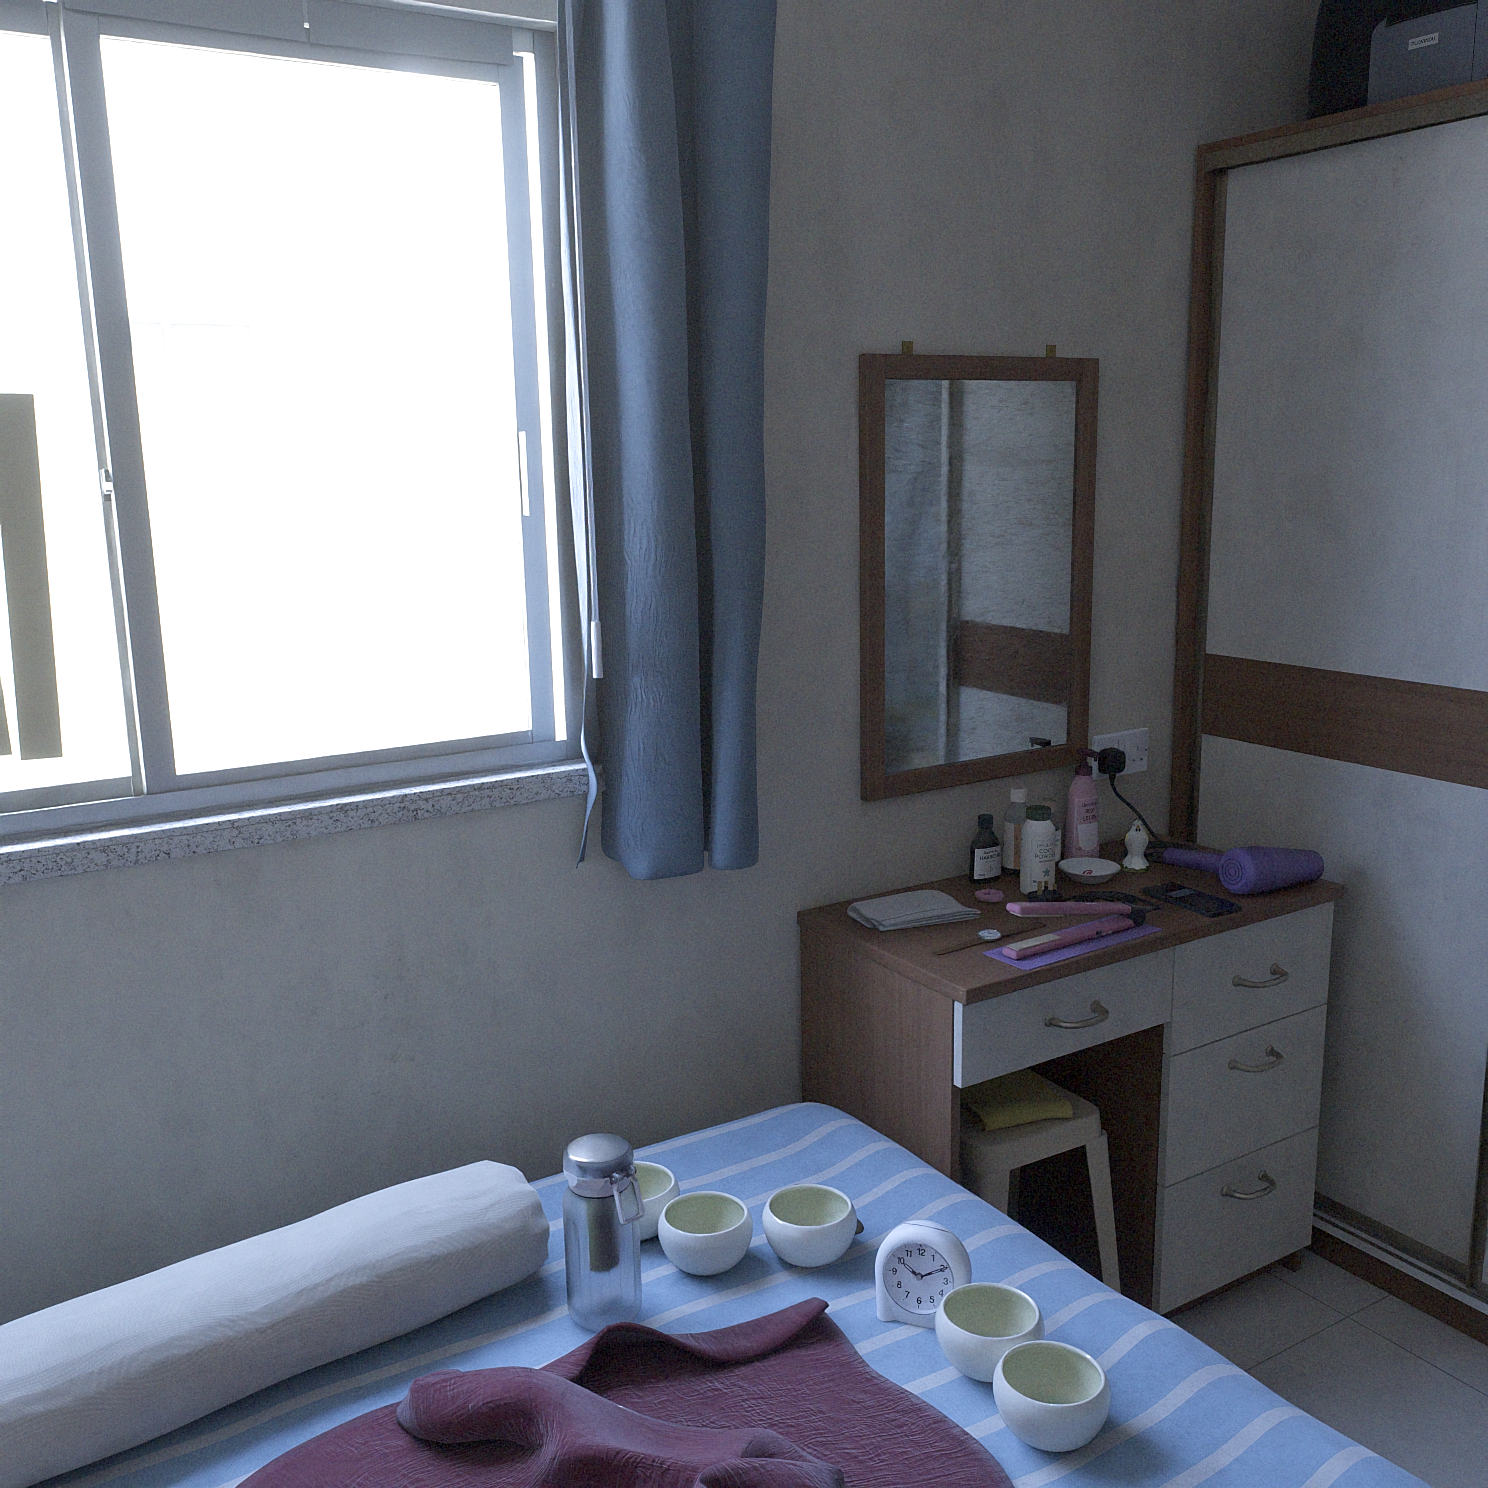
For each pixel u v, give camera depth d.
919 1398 1.561
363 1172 2.079
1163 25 2.534
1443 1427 2.244
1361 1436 2.228
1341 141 2.370
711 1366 1.624
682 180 2.073
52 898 1.794
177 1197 1.940
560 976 2.199
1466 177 2.235
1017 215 2.430
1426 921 2.455
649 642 2.053
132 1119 1.891
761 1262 1.838
